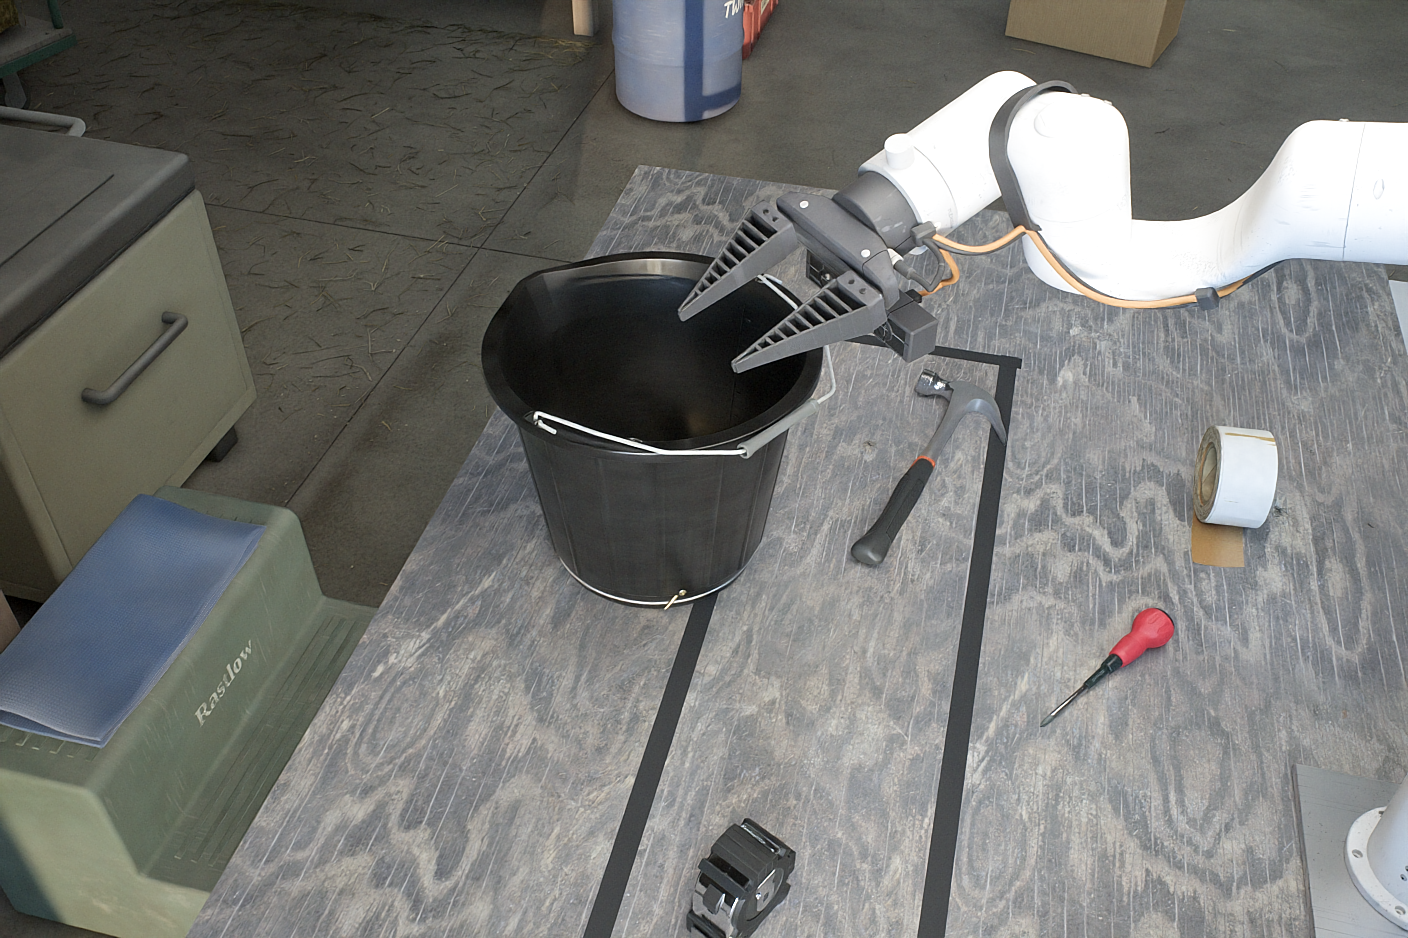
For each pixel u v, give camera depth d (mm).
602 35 4459
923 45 4418
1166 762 1241
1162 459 1569
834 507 1501
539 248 3447
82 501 2305
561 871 1149
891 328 947
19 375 2100
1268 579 1421
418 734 1258
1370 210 785
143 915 1905
